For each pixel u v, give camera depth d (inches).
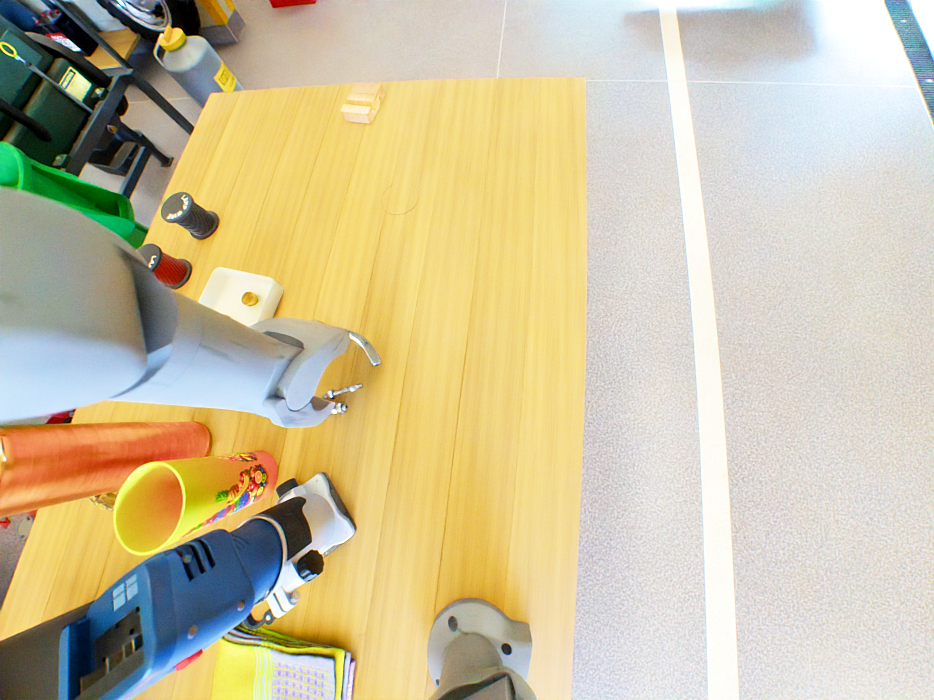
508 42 66.51
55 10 69.80
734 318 45.54
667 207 51.57
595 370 46.05
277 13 80.30
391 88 19.64
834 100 53.41
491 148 17.36
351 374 14.81
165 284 17.44
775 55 57.56
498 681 8.23
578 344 13.93
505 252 15.53
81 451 9.58
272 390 8.36
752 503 39.13
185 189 19.52
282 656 11.13
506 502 12.60
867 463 38.59
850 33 57.02
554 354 13.94
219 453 14.55
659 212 51.49
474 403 13.79
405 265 15.99
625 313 47.72
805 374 42.33
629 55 61.59
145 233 40.60
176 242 18.40
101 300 3.85
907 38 55.27
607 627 37.56
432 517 12.77
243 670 11.43
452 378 14.20
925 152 48.78
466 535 12.44
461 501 12.81
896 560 35.55
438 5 72.89
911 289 43.47
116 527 9.21
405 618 11.89
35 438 8.71
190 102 74.49
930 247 44.69
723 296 46.59
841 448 39.42
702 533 38.97
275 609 9.30
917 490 37.11
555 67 62.90
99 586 13.54
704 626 36.35
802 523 37.83
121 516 9.45
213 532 7.93
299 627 12.21
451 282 15.44
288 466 14.01
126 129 60.12
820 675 33.68
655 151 54.74
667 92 57.99
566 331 14.15
